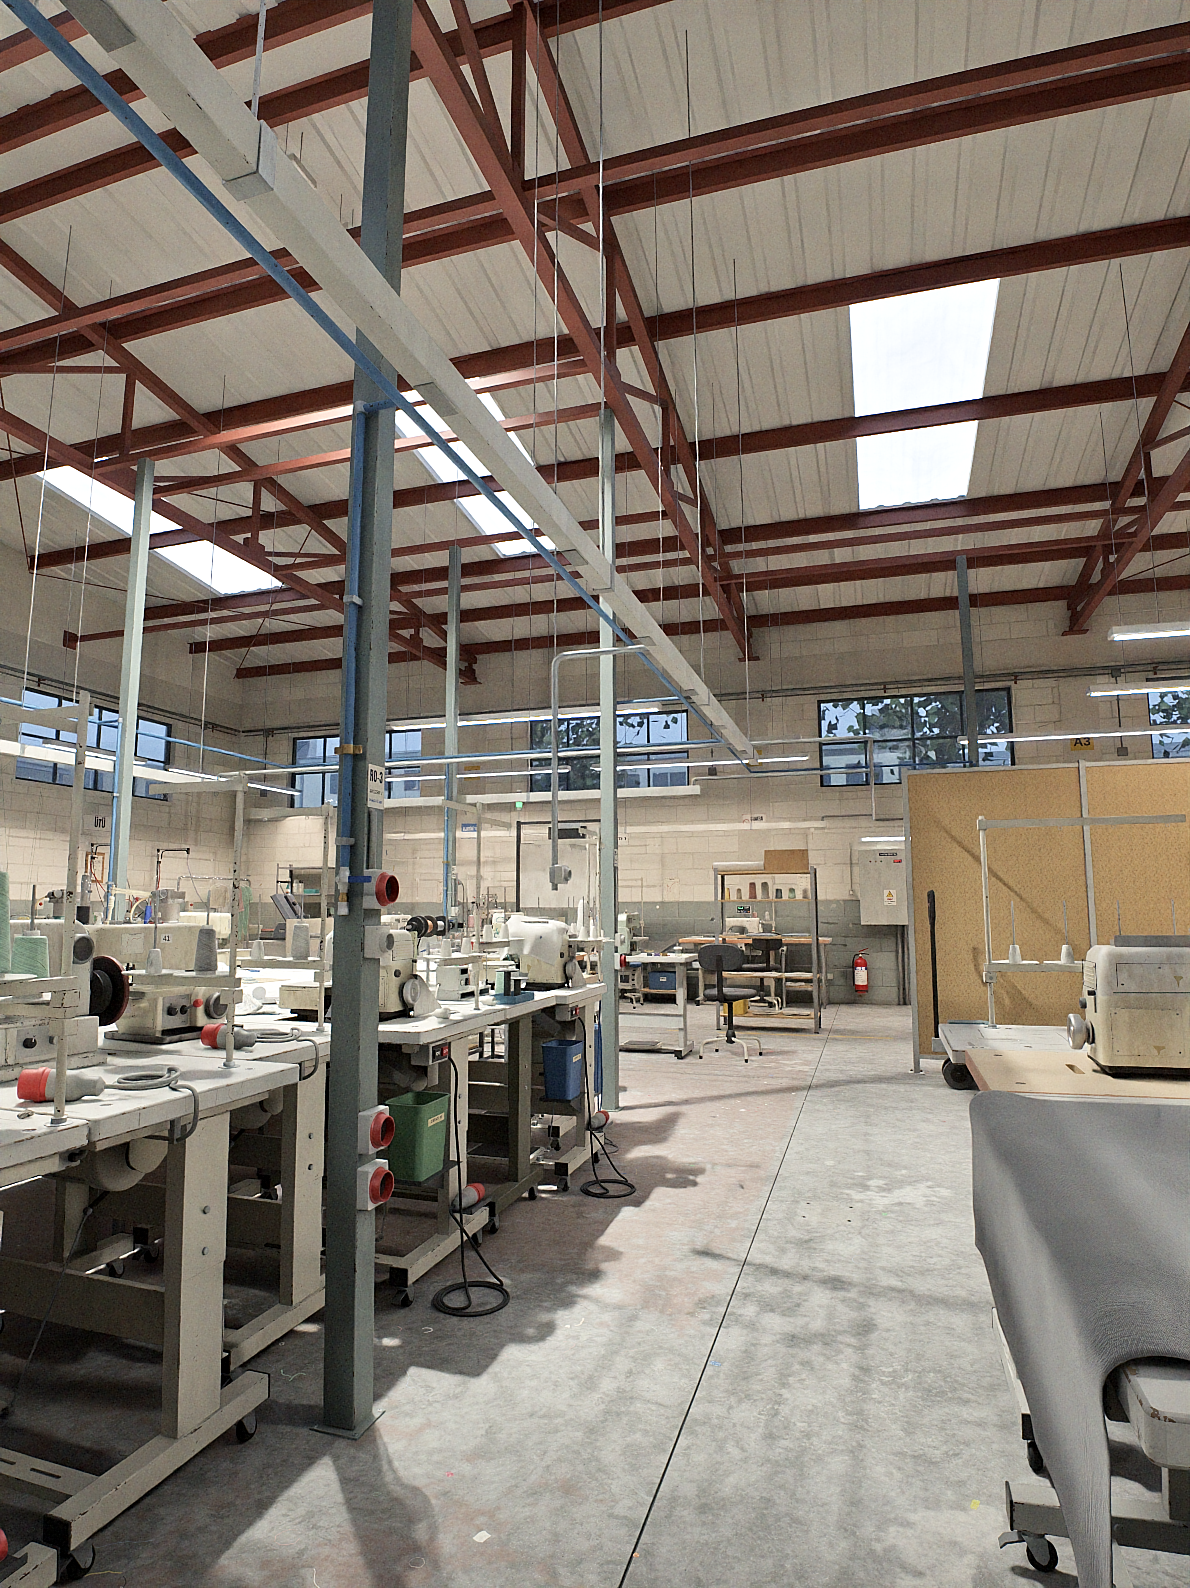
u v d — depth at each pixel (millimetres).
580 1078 3713
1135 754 9662
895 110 3439
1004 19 4198
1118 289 5806
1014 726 10082
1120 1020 1871
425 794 12314
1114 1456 1754
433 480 8369
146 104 4738
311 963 2534
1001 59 4390
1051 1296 918
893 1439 1841
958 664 10344
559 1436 1868
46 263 5878
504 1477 1727
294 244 1158
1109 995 1895
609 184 5214
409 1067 2888
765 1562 1486
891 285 5780
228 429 7448
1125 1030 1866
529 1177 3336
